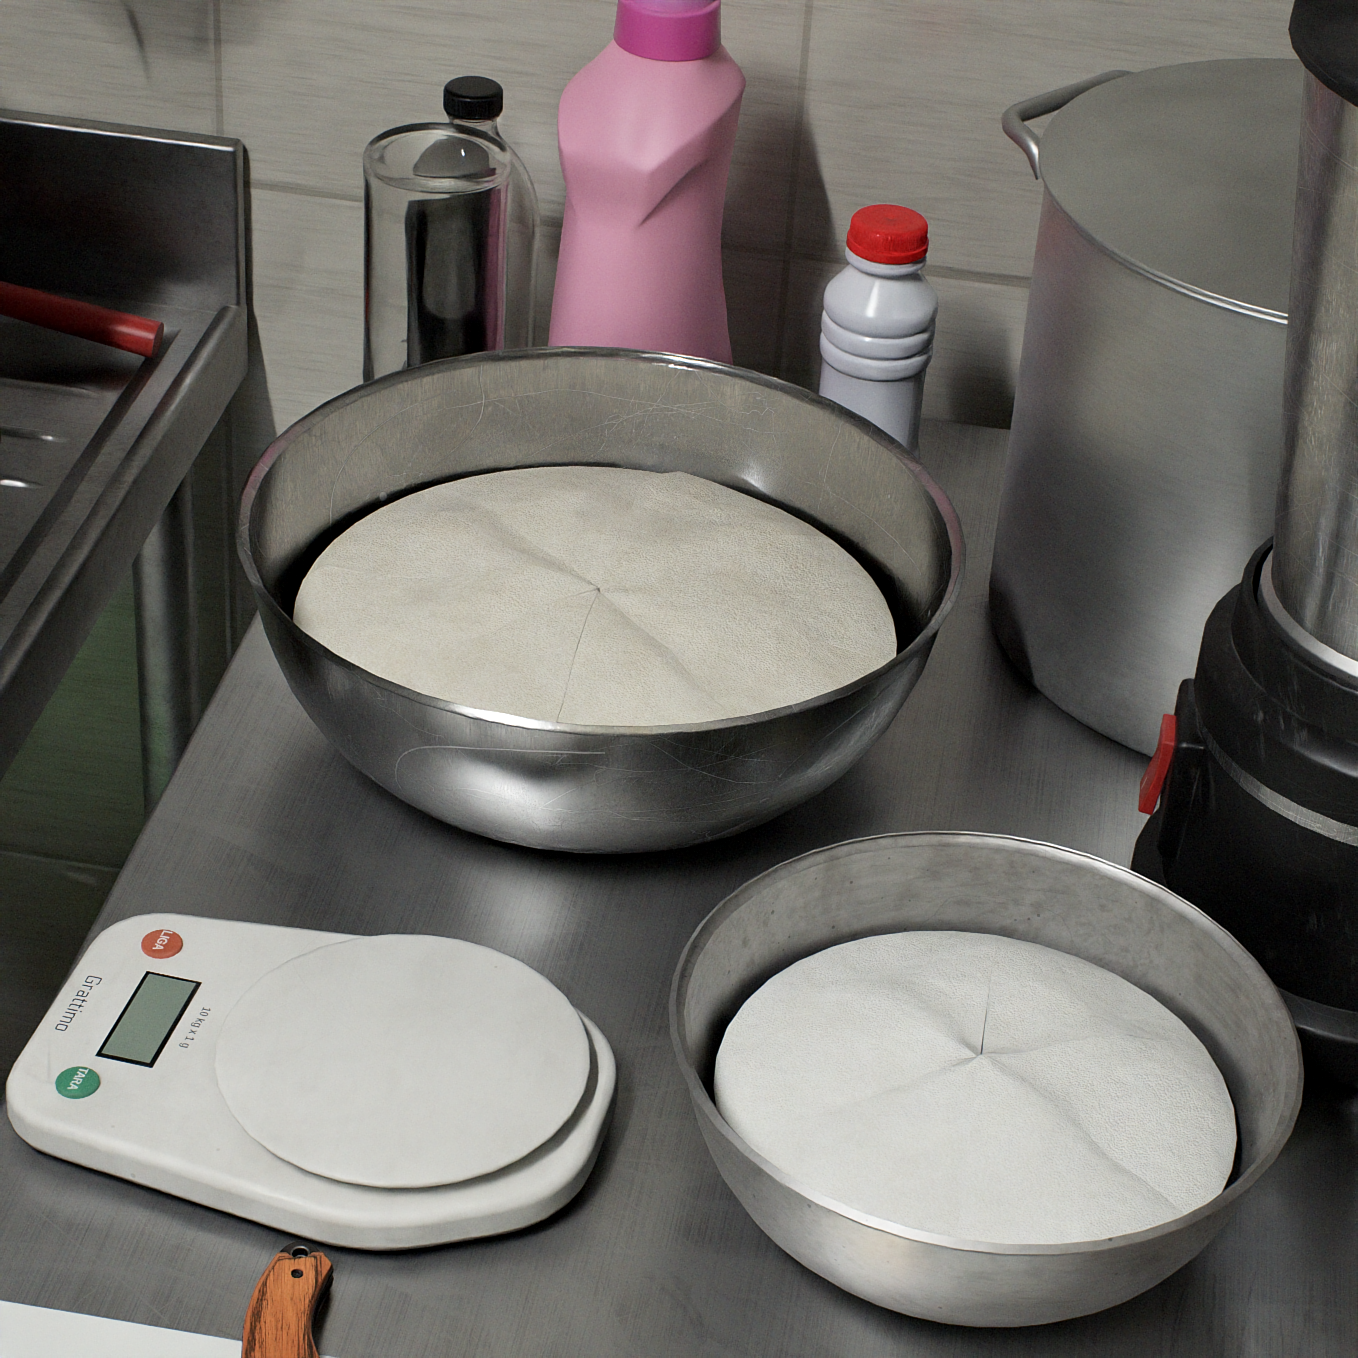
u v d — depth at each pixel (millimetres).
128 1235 1145
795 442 1493
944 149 1655
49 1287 1121
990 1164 1118
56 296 1711
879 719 1322
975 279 1694
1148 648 1408
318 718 1324
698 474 1521
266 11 1676
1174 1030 1204
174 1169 1146
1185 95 1461
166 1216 1154
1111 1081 1156
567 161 1486
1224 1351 1130
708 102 1479
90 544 1542
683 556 1419
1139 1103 1151
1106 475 1386
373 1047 1188
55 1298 1116
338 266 1757
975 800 1405
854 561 1458
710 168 1500
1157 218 1349
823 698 1265
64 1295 1118
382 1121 1154
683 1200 1178
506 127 1691
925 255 1536
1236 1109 1182
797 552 1444
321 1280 1113
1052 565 1439
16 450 1634
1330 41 1065
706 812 1291
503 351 1497
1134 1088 1155
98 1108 1166
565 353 1505
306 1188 1137
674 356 1505
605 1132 1190
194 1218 1154
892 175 1668
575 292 1517
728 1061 1169
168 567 1798
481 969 1231
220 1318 1113
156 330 1705
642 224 1492
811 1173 1114
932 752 1435
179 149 1711
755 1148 1131
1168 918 1219
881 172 1668
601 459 1525
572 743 1247
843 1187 1109
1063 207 1360
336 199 1733
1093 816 1401
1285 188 1367
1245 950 1190
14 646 1462
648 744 1248
